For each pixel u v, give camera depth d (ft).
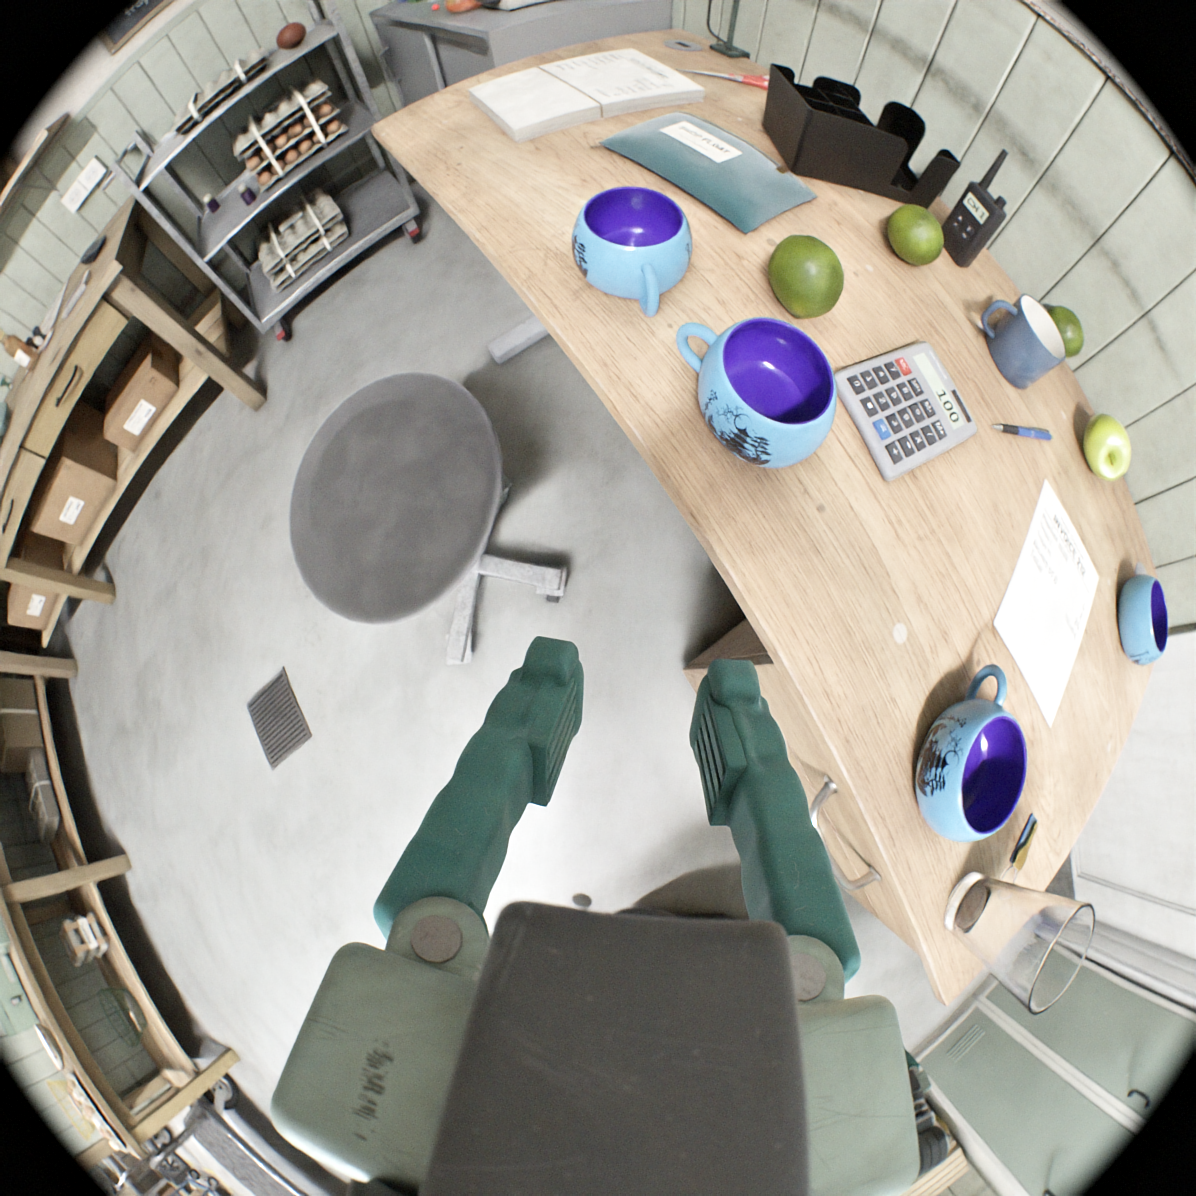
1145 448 0.870
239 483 3.823
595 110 1.298
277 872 3.334
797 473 1.114
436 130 1.393
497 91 1.331
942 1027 2.739
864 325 1.166
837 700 1.043
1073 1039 1.147
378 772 3.425
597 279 1.103
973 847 0.961
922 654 1.043
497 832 0.305
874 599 1.067
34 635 3.724
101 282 1.344
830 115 0.915
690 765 3.344
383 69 2.369
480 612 3.543
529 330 3.691
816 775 1.488
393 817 3.376
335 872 3.327
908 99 0.965
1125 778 1.603
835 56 1.057
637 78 1.310
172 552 3.792
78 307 1.307
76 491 2.603
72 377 1.604
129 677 3.650
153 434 3.138
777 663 1.107
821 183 1.263
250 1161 1.851
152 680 3.625
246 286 3.885
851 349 1.156
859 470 1.109
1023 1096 1.140
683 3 1.329
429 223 4.126
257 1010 3.112
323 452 1.807
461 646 3.172
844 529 1.092
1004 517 1.074
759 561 1.091
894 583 1.069
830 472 1.111
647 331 1.180
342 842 3.360
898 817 0.994
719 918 2.983
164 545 3.813
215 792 3.446
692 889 3.222
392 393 1.830
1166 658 0.991
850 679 1.047
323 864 3.338
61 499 2.441
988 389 1.129
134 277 1.698
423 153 1.366
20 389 1.352
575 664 0.458
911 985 2.931
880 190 1.210
